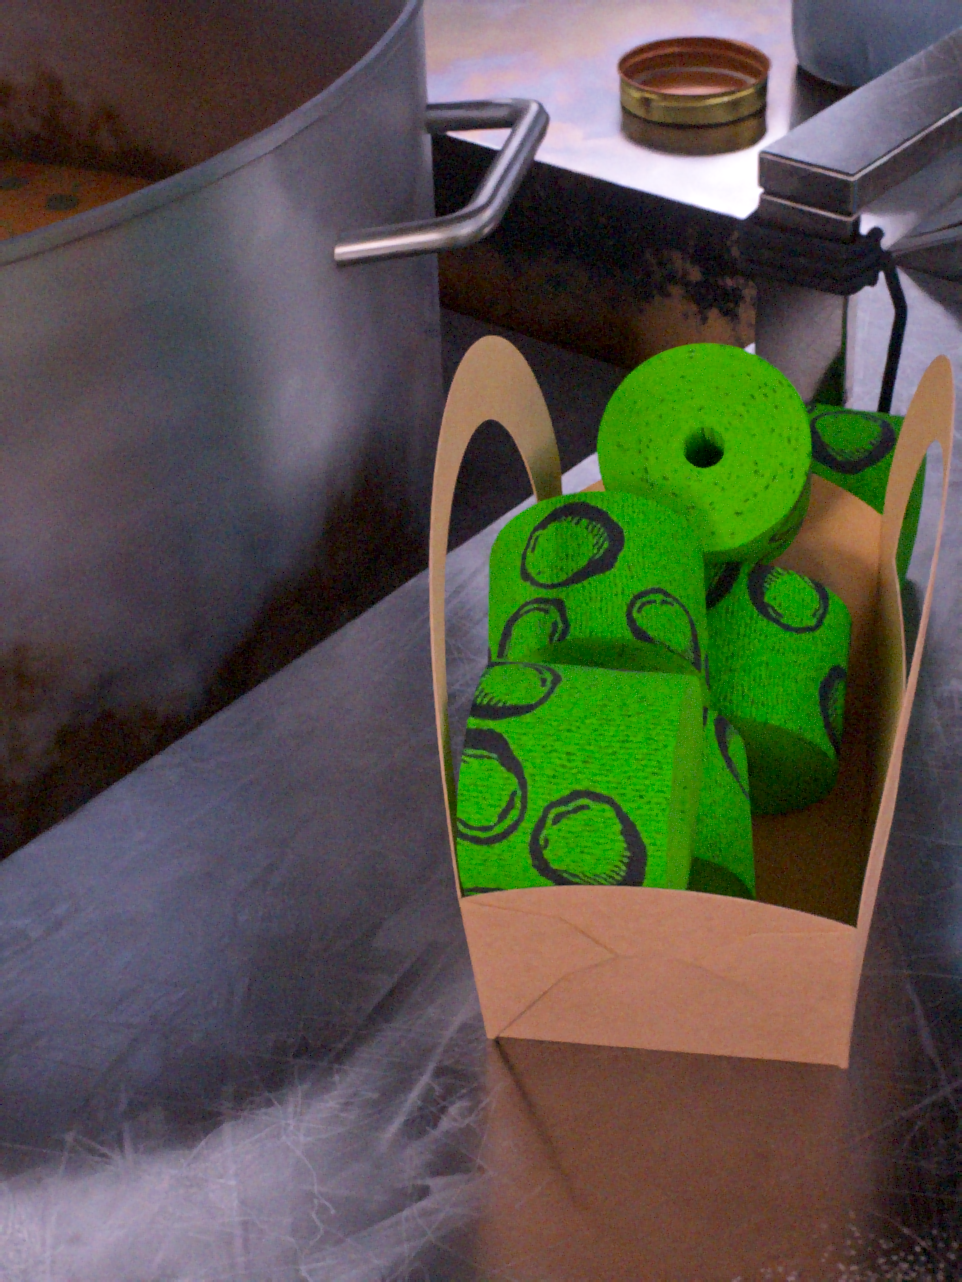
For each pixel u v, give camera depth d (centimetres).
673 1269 61.6
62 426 77.1
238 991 70.3
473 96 144.7
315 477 87.0
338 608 90.7
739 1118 65.6
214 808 77.1
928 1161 64.2
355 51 106.9
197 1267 62.2
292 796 77.4
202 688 85.7
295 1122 66.1
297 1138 65.6
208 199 77.8
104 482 79.1
